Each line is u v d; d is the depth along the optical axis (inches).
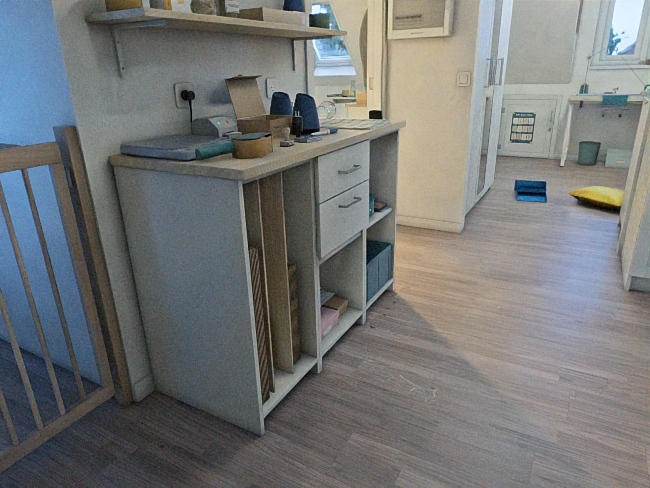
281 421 62.31
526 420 61.30
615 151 204.53
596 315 86.10
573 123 216.67
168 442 59.30
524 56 208.36
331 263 84.03
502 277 102.44
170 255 57.12
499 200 160.11
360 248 79.87
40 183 60.70
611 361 72.83
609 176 188.98
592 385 67.56
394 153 87.38
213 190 49.90
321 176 61.42
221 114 73.18
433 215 132.78
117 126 57.40
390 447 57.56
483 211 148.66
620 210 132.30
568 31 190.77
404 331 82.64
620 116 188.05
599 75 205.76
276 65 83.64
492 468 54.17
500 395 66.04
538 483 52.08
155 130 62.52
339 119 84.26
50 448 58.88
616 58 204.48
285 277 61.55
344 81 264.33
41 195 61.53
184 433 60.71
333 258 83.44
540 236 125.94
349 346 78.65
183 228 54.30
